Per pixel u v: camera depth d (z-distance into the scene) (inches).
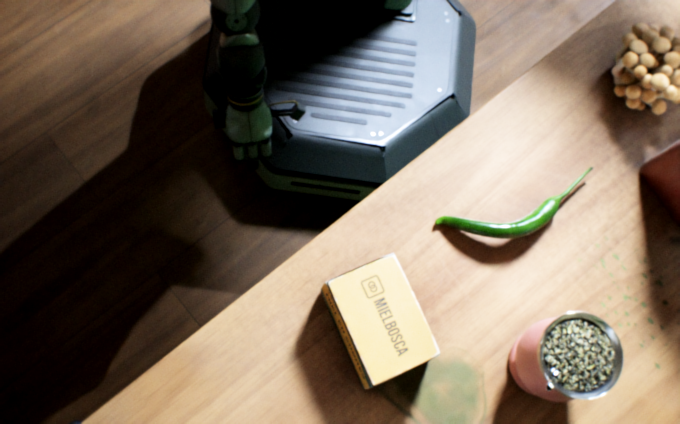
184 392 33.19
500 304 35.52
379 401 33.99
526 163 37.14
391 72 64.91
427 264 35.55
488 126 37.34
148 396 33.00
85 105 71.95
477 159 36.92
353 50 65.02
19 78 71.83
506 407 34.54
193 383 33.31
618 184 37.42
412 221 35.91
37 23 73.16
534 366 31.80
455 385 34.48
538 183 36.99
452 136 37.03
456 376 34.57
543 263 36.16
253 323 34.13
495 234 35.13
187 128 72.54
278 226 71.47
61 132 71.17
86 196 70.16
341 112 63.73
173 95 73.08
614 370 31.13
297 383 33.78
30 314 67.43
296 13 65.19
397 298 32.87
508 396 34.65
